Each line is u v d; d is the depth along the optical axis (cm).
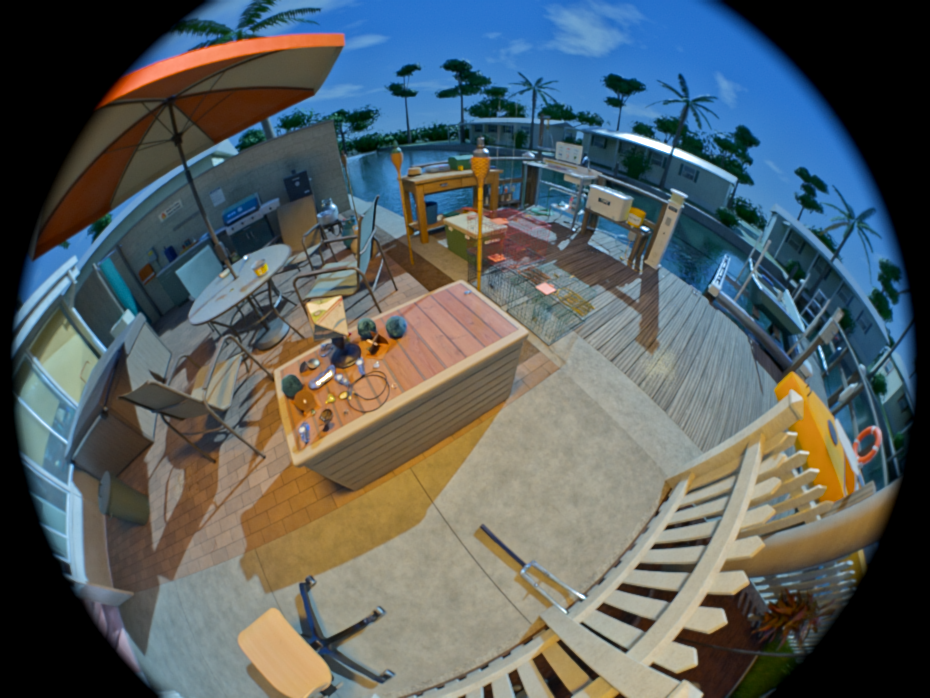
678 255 450.8
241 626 53.8
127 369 104.7
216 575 71.5
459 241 253.7
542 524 110.7
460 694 40.8
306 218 221.4
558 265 261.5
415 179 233.2
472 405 131.7
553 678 52.5
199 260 167.1
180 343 211.3
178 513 89.4
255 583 77.5
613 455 131.0
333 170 363.8
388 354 106.7
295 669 30.7
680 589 38.5
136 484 87.3
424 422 112.8
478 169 107.4
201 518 93.8
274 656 31.9
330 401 91.7
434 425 121.2
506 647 69.1
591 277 248.2
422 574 96.1
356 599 84.4
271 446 135.9
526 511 115.8
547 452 135.6
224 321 227.9
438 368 101.6
